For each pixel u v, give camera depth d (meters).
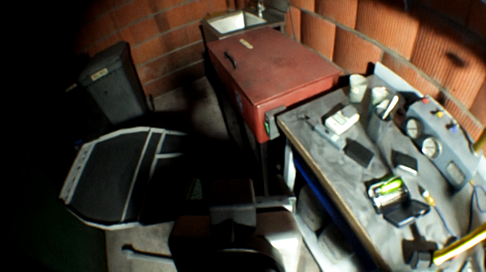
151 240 1.288
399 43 0.632
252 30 1.226
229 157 1.721
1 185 0.429
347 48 0.952
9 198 0.447
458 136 0.386
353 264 0.835
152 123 2.173
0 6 0.677
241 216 0.123
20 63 1.221
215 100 2.276
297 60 0.893
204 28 1.650
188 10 1.991
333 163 0.539
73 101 1.630
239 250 0.102
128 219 0.658
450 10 0.343
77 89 1.588
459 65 0.395
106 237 1.302
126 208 0.688
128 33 1.835
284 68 0.856
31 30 1.132
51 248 0.638
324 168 0.533
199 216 0.142
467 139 0.369
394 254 0.338
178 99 2.404
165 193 0.723
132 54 2.005
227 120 1.580
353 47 0.907
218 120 2.046
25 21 1.025
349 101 0.700
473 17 0.264
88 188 0.771
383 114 0.550
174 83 2.497
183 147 0.869
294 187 1.454
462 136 0.382
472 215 0.302
